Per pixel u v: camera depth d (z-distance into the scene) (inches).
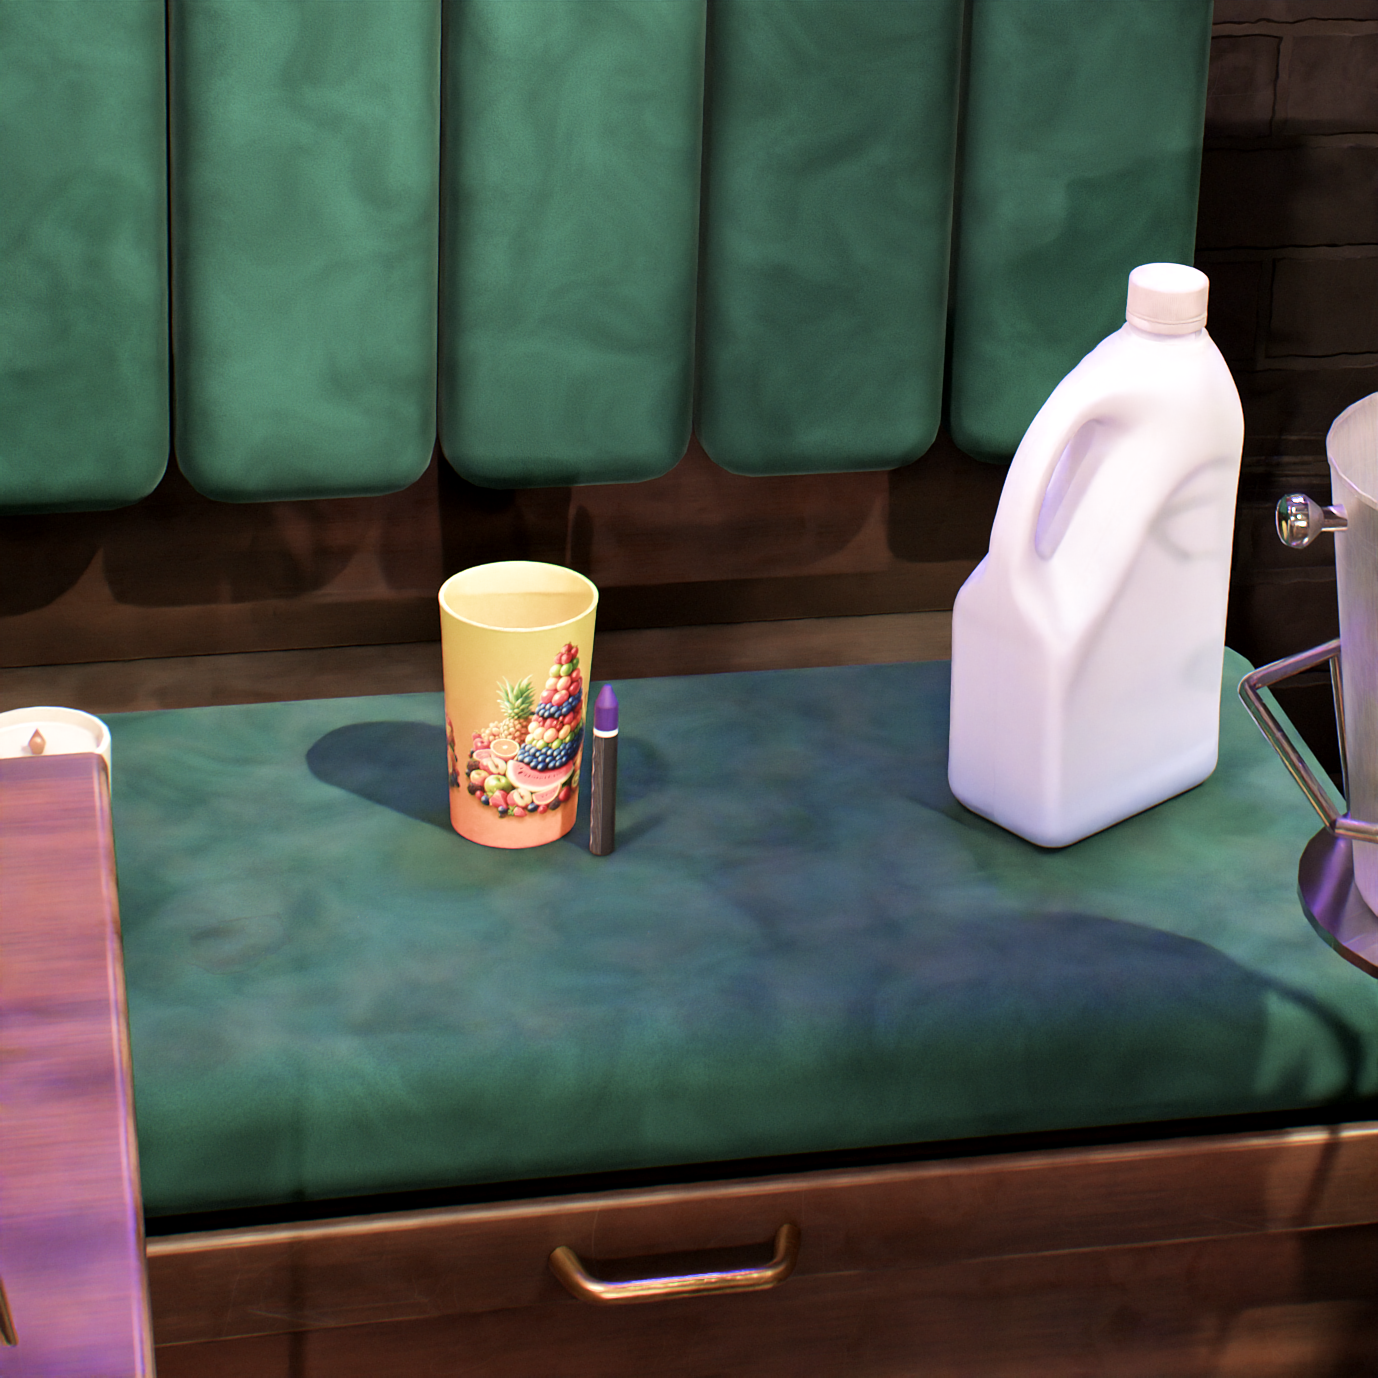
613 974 75.39
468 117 88.65
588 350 90.77
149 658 94.13
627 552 96.07
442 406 91.63
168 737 83.48
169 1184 71.88
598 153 89.26
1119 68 91.55
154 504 92.83
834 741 84.70
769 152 90.23
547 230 89.58
